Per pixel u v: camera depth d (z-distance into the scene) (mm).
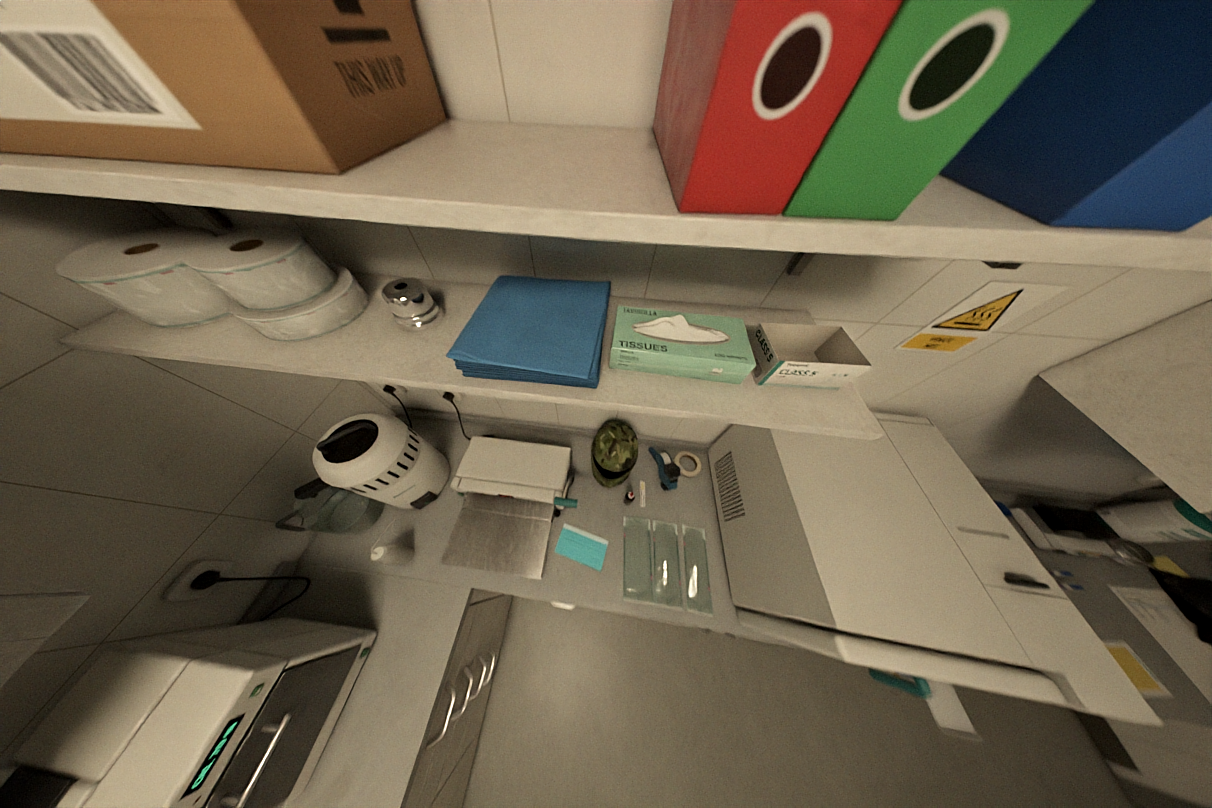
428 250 550
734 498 859
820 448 688
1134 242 171
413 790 702
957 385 660
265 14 179
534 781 1179
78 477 513
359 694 717
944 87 136
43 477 482
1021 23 120
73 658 533
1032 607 506
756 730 1264
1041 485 1002
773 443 703
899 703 1321
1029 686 456
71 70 196
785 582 613
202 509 670
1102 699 439
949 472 654
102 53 187
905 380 668
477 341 409
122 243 478
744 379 435
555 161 266
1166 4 145
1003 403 690
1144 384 486
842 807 1150
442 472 999
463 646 892
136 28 176
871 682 1360
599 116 357
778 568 639
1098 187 159
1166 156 146
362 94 245
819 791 1171
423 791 755
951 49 127
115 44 183
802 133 155
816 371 390
